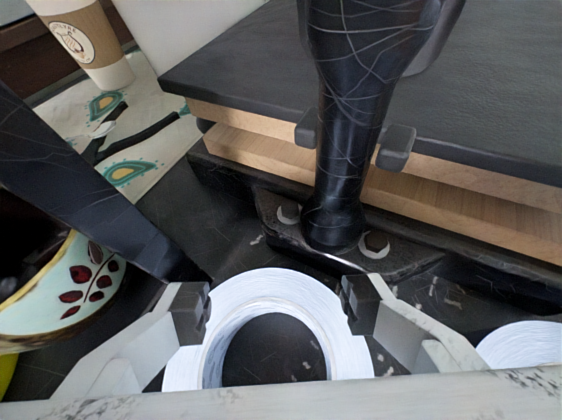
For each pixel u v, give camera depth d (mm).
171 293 86
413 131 114
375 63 67
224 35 205
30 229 199
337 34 63
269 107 145
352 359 135
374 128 93
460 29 146
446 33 71
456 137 113
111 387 55
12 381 177
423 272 183
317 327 145
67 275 134
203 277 189
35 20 521
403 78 135
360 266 163
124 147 320
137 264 124
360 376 130
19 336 128
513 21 142
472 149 109
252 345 177
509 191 121
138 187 279
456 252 157
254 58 167
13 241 193
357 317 85
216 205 255
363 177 120
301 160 187
